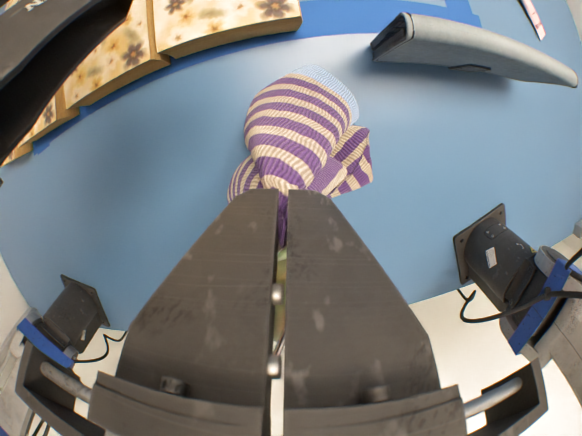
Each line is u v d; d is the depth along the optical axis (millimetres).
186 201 229
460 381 471
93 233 243
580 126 175
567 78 74
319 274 62
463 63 144
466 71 169
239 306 54
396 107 196
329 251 68
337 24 165
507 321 161
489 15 140
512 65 104
